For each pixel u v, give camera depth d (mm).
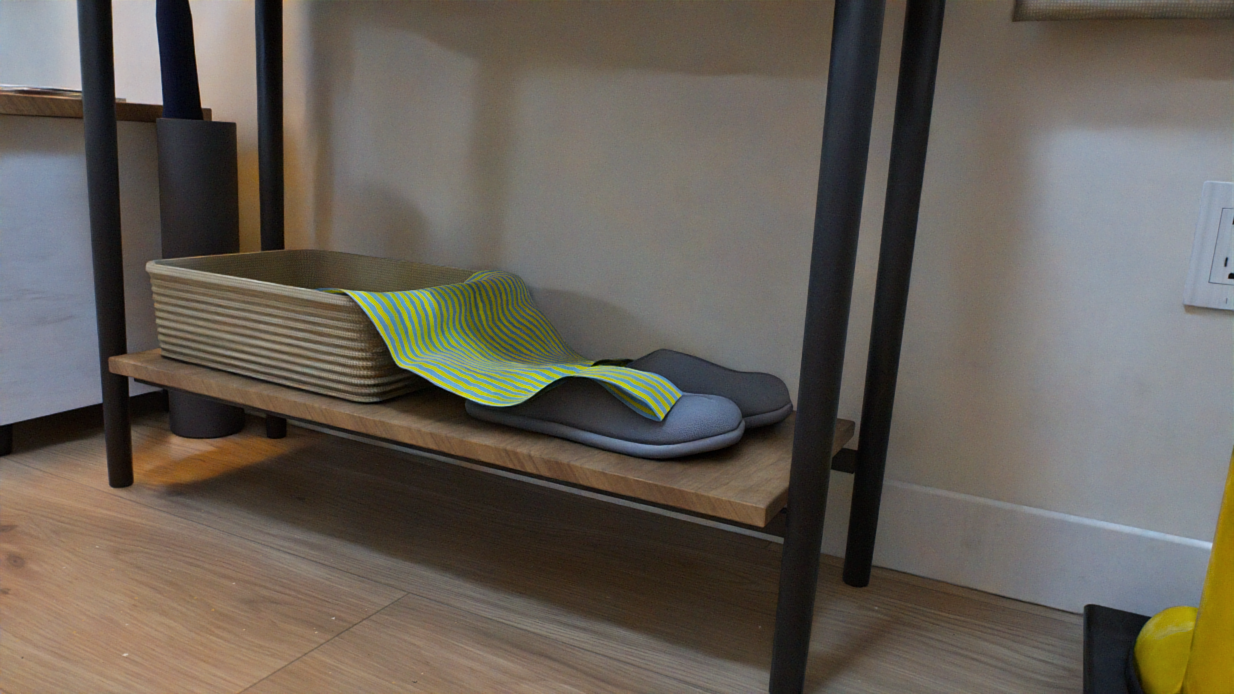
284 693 735
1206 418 875
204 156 1246
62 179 1199
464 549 1018
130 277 1308
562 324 1181
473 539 1046
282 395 957
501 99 1166
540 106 1143
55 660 758
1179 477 893
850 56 649
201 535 1012
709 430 815
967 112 925
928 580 1007
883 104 960
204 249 1271
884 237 909
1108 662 846
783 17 991
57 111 1159
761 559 1037
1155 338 883
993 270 939
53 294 1212
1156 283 875
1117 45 856
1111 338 900
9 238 1150
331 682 754
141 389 1351
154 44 1432
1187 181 849
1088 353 912
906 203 891
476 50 1171
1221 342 859
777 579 990
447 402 968
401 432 885
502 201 1191
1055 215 905
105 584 890
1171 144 850
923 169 892
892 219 899
